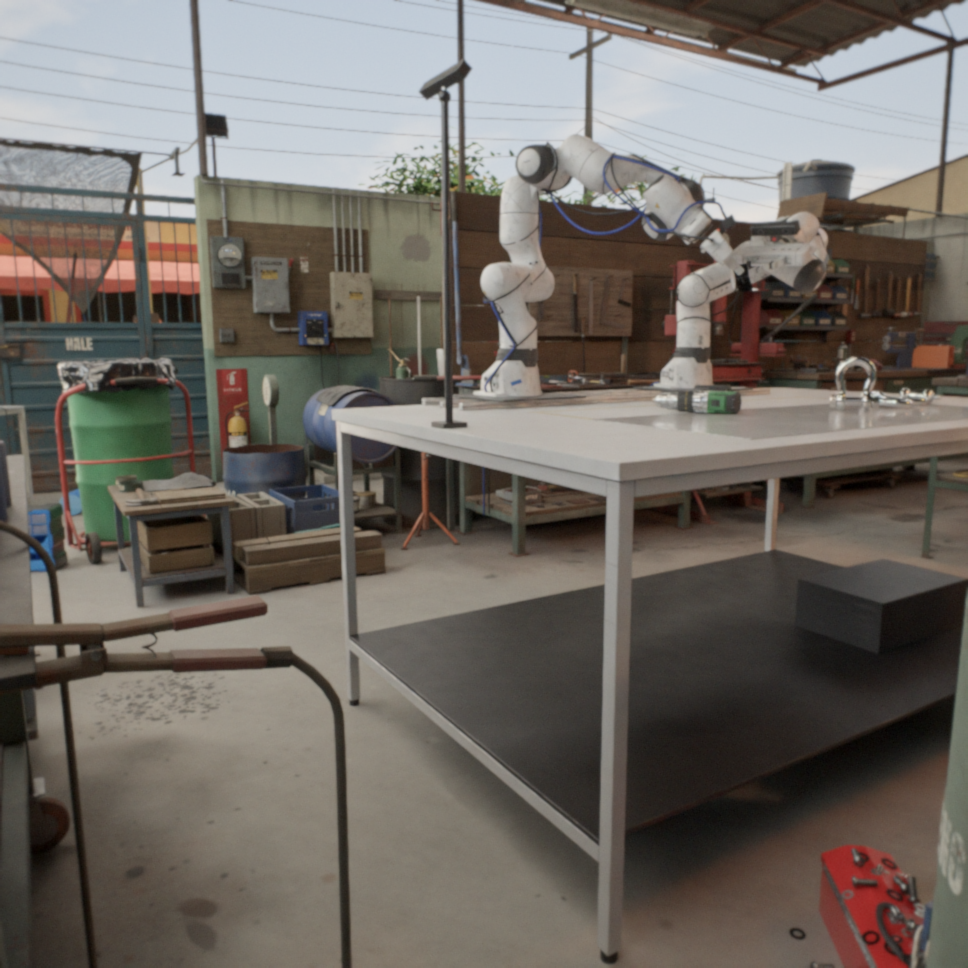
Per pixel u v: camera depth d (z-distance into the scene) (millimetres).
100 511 4144
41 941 1445
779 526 4715
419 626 2426
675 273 4816
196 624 638
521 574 3768
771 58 9364
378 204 6693
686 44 7976
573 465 1315
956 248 7993
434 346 7145
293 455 4439
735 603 2619
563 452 1338
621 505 1244
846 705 1873
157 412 4201
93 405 4030
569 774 1584
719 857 1678
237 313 6232
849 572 2446
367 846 1725
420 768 2044
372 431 2053
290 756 2107
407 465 4682
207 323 6146
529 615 2518
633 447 1394
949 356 5869
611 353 5022
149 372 4085
